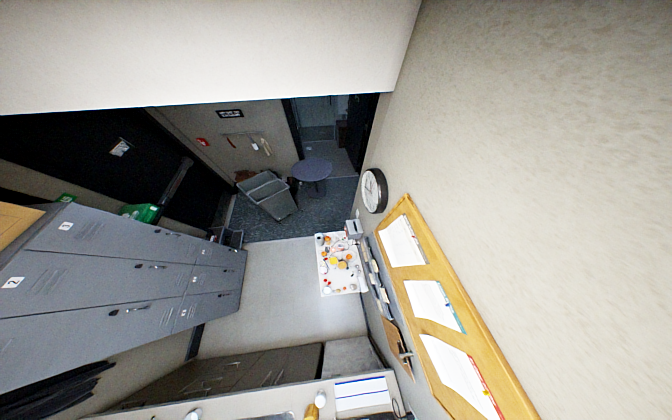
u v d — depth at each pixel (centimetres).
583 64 15.6
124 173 138.8
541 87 18.7
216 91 44.7
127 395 113.5
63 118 109.5
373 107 199.0
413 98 41.3
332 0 32.3
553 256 20.0
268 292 203.3
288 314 189.3
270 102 177.1
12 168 84.5
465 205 31.2
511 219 23.9
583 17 15.2
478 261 30.4
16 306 58.4
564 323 20.0
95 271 79.1
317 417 86.0
